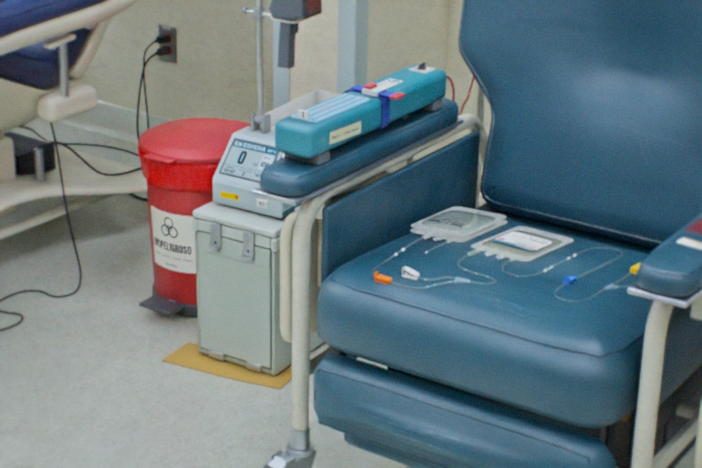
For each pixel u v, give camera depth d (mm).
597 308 2563
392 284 2652
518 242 2844
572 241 2928
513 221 3035
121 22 4856
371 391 2695
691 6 2859
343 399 2724
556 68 3010
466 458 2594
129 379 3420
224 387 3394
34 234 4204
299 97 3633
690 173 2877
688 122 2873
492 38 3082
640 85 2950
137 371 3457
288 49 3311
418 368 2606
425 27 4034
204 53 4686
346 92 2847
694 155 2869
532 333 2494
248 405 3318
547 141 3029
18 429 3202
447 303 2590
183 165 3559
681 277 2280
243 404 3322
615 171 2957
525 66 3044
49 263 4020
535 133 3041
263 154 3378
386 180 2881
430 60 4094
